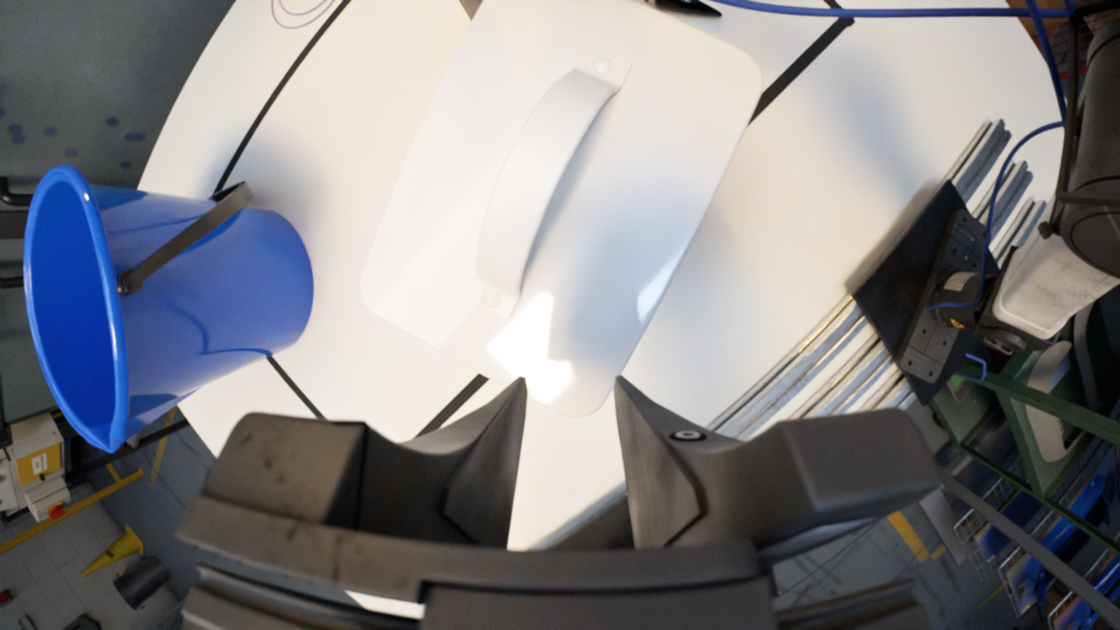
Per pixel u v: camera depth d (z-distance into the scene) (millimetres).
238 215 352
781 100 345
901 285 324
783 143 353
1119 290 456
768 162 359
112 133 438
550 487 448
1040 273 131
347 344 453
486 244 181
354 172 417
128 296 202
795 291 376
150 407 250
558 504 451
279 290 383
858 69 325
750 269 379
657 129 190
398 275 221
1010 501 769
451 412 448
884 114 329
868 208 349
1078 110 73
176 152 451
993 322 215
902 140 330
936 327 314
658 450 80
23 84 241
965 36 288
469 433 83
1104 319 477
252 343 358
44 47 241
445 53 382
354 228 428
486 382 436
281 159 427
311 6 389
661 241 199
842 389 355
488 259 188
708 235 379
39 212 196
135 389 217
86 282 277
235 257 321
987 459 803
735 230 375
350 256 434
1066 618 366
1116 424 273
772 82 344
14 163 289
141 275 200
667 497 73
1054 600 844
